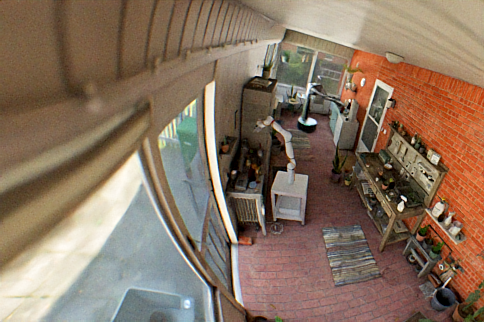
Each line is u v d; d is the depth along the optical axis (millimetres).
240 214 1595
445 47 731
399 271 2158
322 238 2179
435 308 1689
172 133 444
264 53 2786
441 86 2718
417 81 3171
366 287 1752
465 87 2382
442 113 2633
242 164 1664
